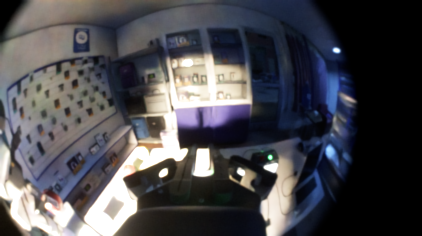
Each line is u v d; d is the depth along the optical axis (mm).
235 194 51
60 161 837
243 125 1580
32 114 470
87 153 1323
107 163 1559
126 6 1034
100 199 417
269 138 1592
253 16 978
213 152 119
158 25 1601
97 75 1479
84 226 216
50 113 767
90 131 1436
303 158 263
